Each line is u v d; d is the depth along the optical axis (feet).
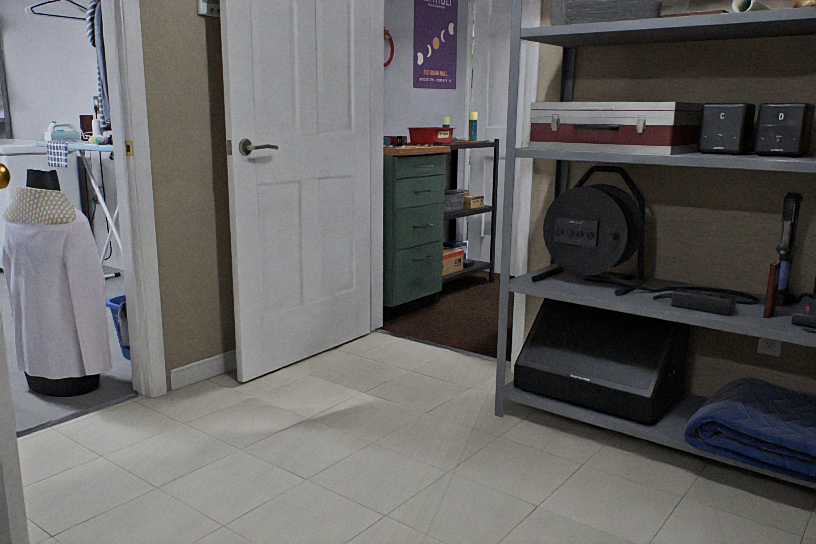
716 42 7.461
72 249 8.212
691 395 8.151
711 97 7.583
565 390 7.800
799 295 7.389
